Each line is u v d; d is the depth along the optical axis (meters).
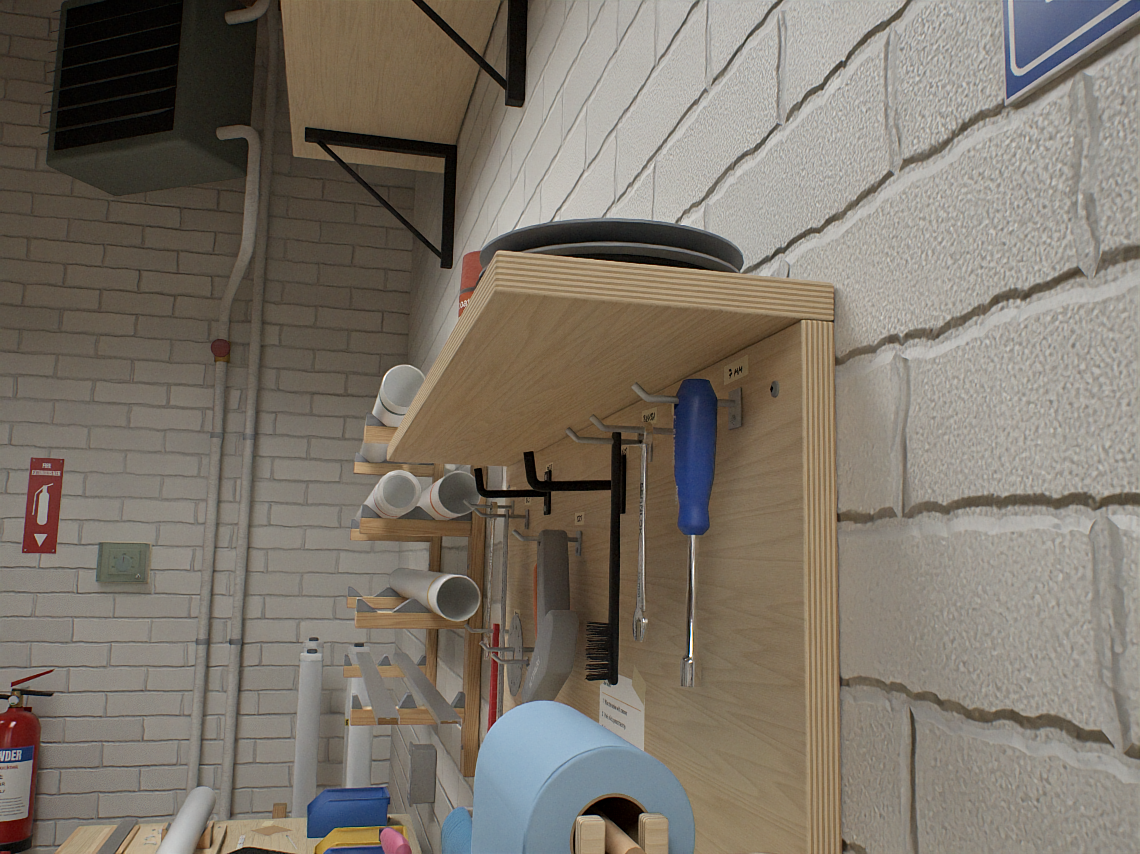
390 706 1.417
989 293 0.373
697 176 0.690
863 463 0.455
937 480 0.398
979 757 0.364
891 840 0.417
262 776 3.135
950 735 0.382
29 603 3.039
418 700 2.410
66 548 3.083
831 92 0.504
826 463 0.474
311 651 2.635
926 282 0.413
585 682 0.836
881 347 0.445
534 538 0.870
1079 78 0.333
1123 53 0.314
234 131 2.696
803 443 0.473
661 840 0.451
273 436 3.273
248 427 3.199
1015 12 0.361
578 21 1.083
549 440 0.987
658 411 0.686
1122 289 0.310
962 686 0.376
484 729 1.441
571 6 1.122
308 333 3.342
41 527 3.070
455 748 1.729
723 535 0.562
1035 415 0.345
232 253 3.315
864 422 0.456
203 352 3.253
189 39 2.641
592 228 0.497
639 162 0.828
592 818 0.450
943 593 0.391
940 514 0.395
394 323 3.416
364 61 1.851
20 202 3.177
